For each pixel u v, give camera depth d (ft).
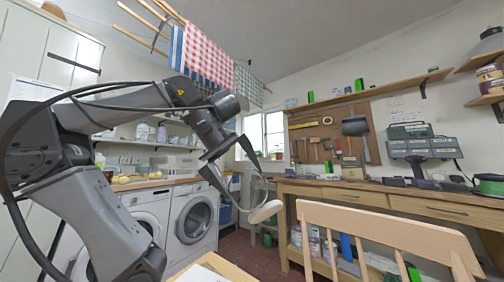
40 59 3.202
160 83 1.041
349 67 5.928
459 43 4.502
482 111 4.103
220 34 5.182
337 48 5.867
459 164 4.139
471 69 4.275
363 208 5.035
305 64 6.744
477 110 4.139
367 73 5.541
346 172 4.596
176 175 4.914
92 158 0.994
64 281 0.739
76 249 3.250
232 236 6.944
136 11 4.543
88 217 0.802
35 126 0.800
